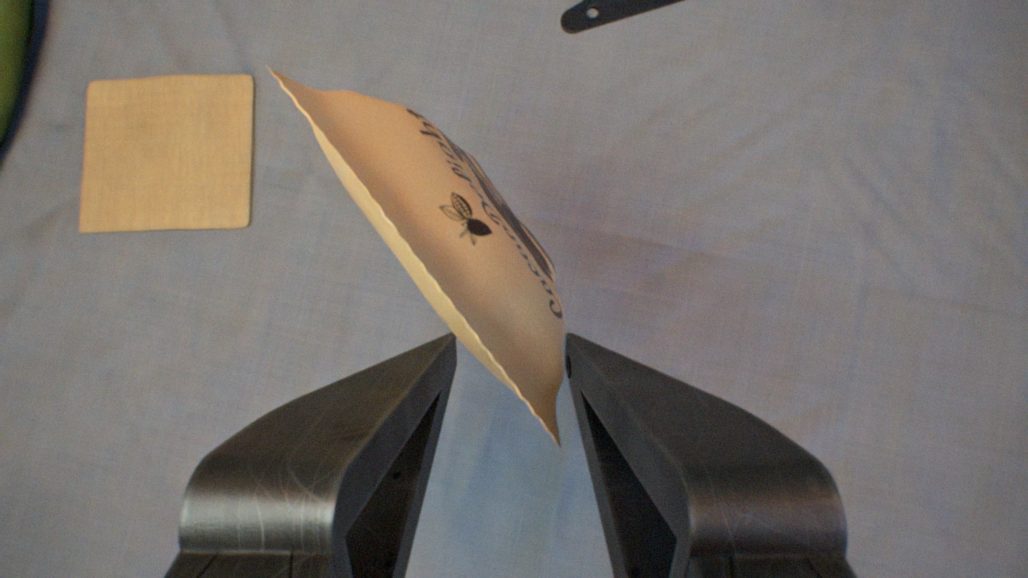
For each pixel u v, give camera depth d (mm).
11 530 335
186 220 343
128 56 362
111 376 341
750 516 68
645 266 325
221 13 361
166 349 340
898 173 321
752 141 328
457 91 344
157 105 352
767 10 336
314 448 76
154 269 346
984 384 306
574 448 317
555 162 335
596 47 341
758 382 314
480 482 319
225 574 66
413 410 104
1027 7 325
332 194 343
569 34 343
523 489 317
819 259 319
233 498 69
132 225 346
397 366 113
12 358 346
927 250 315
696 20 338
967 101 322
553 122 338
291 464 72
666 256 325
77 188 355
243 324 339
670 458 74
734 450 75
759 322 318
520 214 334
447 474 321
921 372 309
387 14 353
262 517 68
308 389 332
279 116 351
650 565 98
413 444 117
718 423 84
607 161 333
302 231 342
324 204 343
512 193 335
